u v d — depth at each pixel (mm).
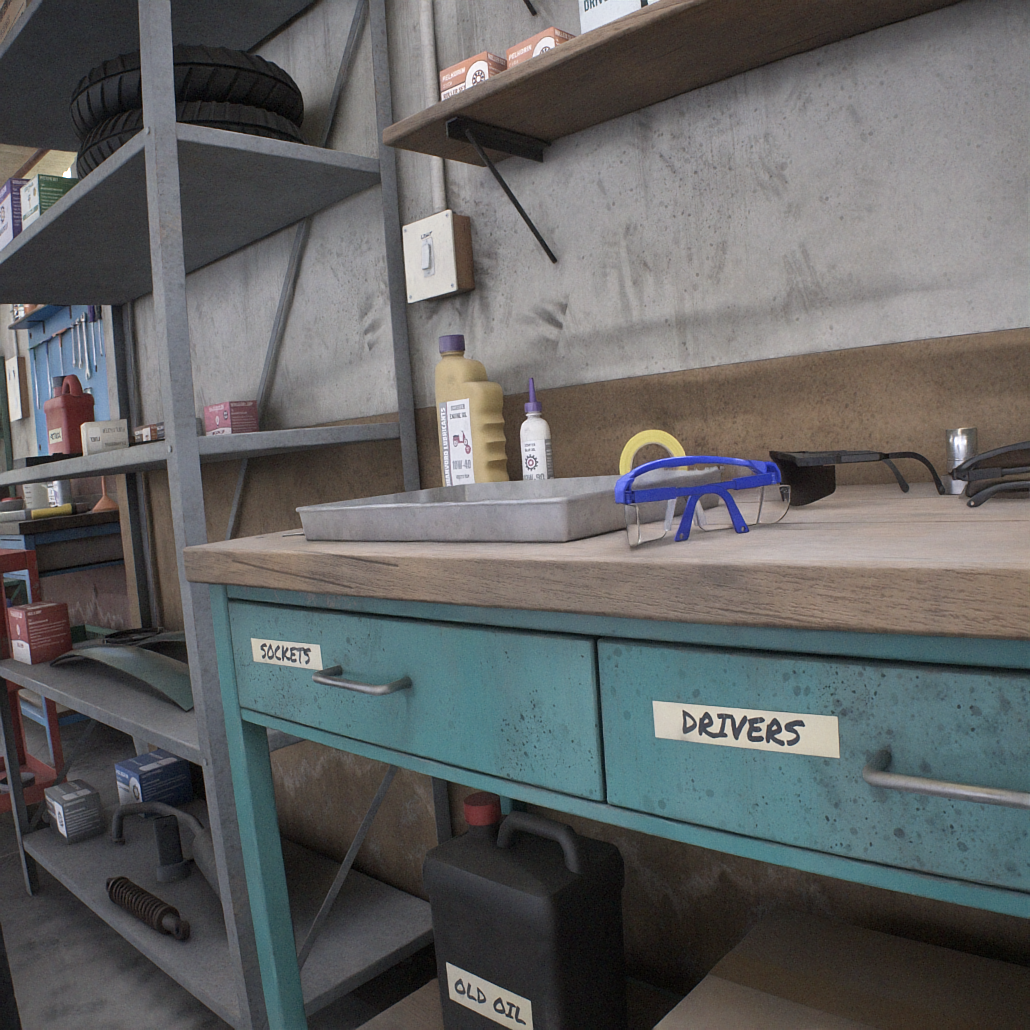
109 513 3276
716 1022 821
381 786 1486
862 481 1047
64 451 1976
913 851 514
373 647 856
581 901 1022
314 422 1792
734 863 1226
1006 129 884
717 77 1095
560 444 1362
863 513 738
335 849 1923
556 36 1126
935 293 961
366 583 819
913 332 984
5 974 1205
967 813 489
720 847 613
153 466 1697
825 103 1019
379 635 848
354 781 1839
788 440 1108
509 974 1034
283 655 971
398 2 1500
